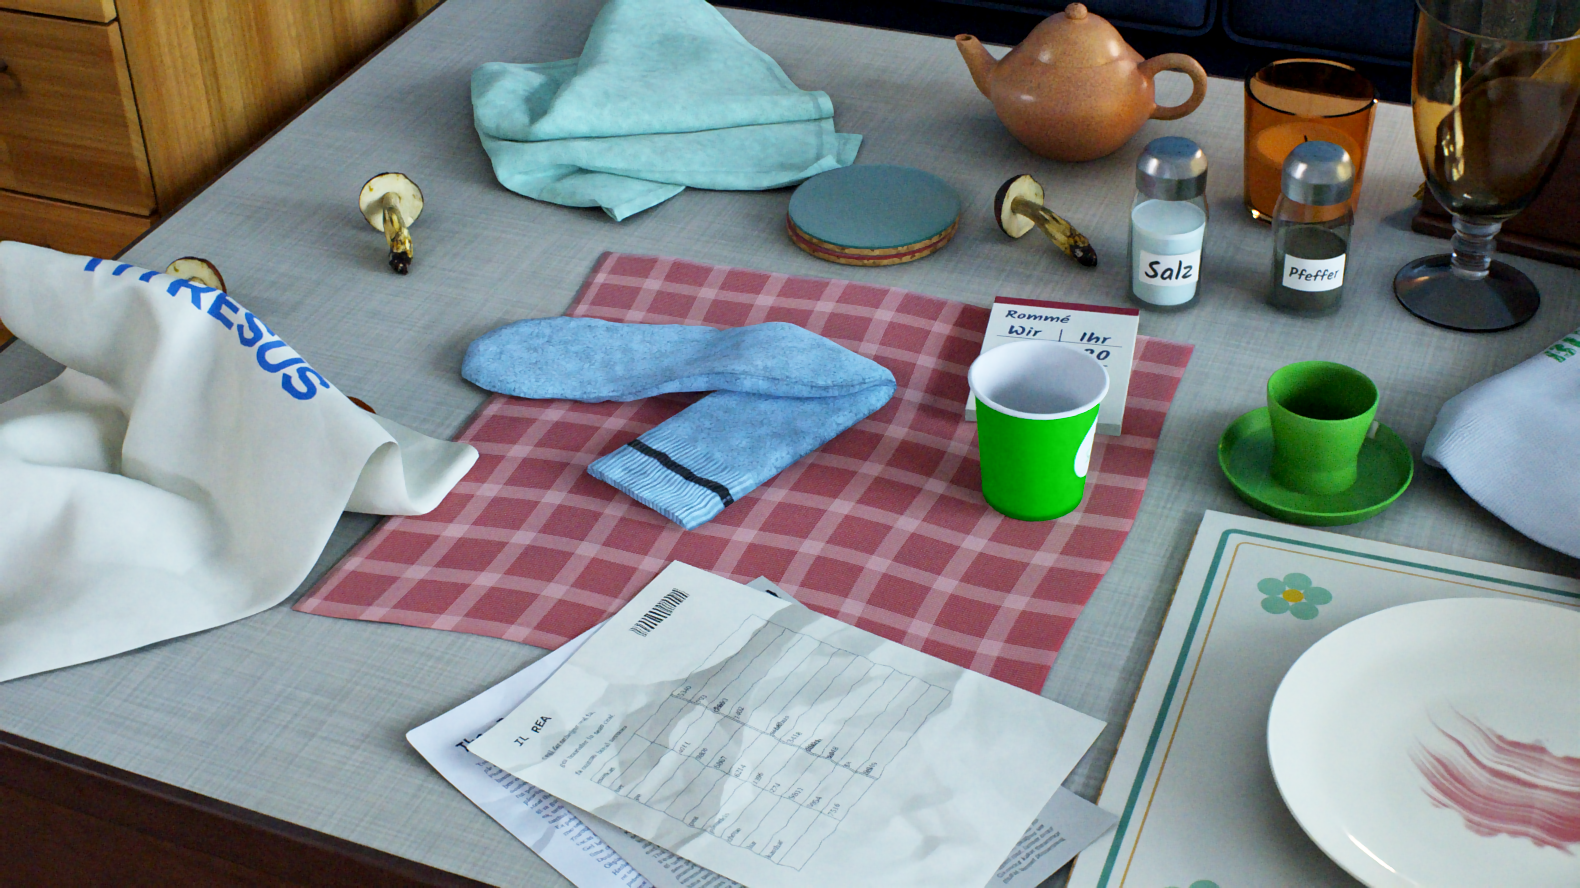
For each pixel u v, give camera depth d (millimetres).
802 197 1220
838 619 937
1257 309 1128
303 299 1176
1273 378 994
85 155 2061
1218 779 842
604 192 1237
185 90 2082
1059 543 973
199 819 863
